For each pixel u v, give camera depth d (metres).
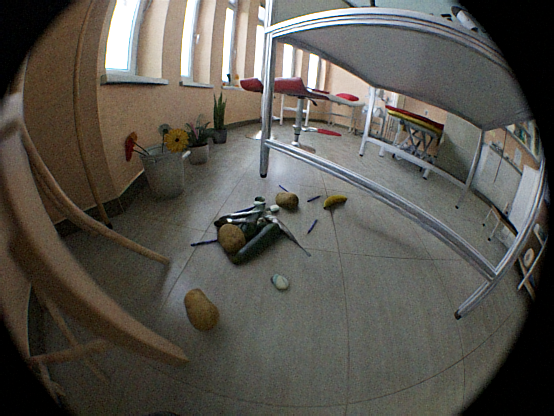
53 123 0.248
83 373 0.109
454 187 1.395
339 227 0.648
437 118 1.884
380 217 0.719
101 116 0.406
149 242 0.518
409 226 0.670
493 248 0.467
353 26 0.298
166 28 0.591
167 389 0.183
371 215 0.728
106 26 0.181
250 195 0.804
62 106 0.248
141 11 0.389
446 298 0.332
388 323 0.321
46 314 0.159
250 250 0.488
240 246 0.499
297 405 0.186
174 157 0.660
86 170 0.386
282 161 1.215
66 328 0.119
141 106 0.689
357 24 0.276
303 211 0.723
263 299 0.401
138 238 0.525
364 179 0.508
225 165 1.099
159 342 0.182
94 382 0.109
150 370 0.208
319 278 0.457
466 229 0.659
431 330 0.262
